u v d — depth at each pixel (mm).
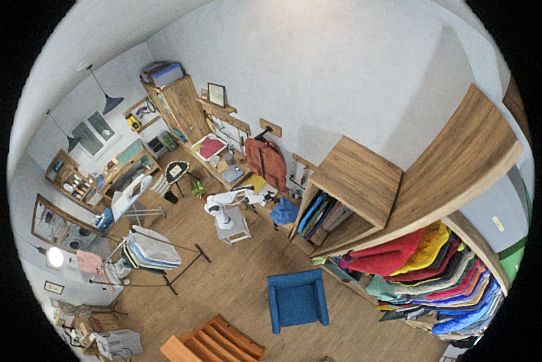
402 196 606
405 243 538
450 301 374
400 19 272
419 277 528
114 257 2192
